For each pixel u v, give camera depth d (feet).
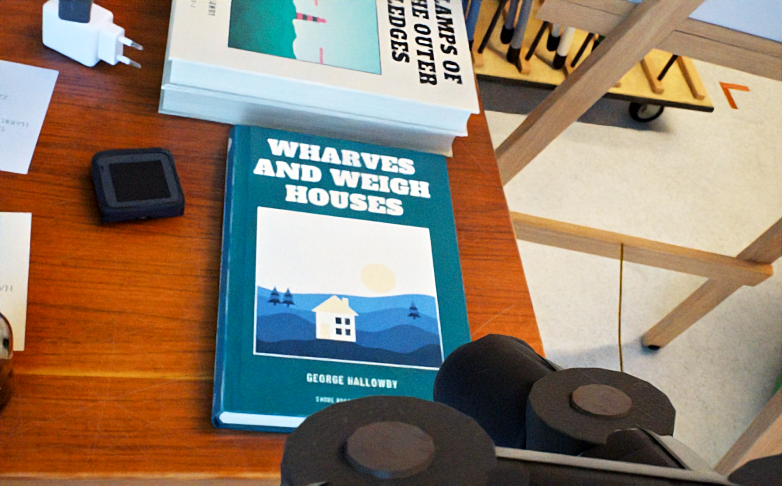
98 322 1.886
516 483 0.233
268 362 1.854
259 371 1.836
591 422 0.387
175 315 1.948
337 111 2.328
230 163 2.168
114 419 1.769
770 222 6.685
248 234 2.037
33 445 1.694
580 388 0.410
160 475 1.731
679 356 5.623
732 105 7.472
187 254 2.053
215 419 1.816
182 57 2.159
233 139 2.209
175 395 1.837
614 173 6.510
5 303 1.849
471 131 2.588
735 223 6.561
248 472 1.783
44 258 1.941
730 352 5.769
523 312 2.235
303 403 1.820
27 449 1.686
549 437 0.386
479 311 2.197
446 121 2.401
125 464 1.722
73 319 1.874
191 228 2.100
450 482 0.232
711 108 6.640
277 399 1.809
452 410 0.263
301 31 2.343
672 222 6.368
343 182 2.217
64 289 1.910
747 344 5.855
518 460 0.242
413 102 2.338
